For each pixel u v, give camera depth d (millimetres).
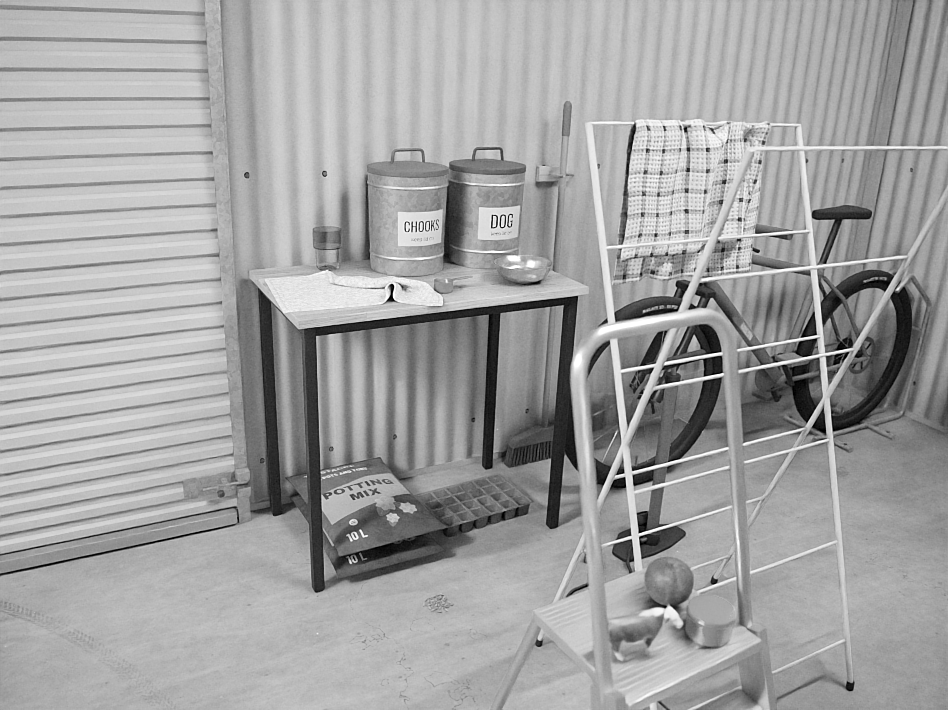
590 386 3125
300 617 2122
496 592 2258
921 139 3298
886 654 2060
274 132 2270
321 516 2146
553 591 2272
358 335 2592
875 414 3530
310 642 2033
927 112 3256
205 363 2333
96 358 2182
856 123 3366
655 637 1256
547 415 2962
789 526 2638
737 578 1339
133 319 2207
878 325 3613
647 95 2817
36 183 1977
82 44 1935
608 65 2716
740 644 1298
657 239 1750
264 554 2380
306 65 2241
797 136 1866
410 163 2283
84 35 1922
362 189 2433
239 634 2047
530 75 2592
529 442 2951
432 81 2427
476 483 2754
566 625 1331
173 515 2437
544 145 2701
